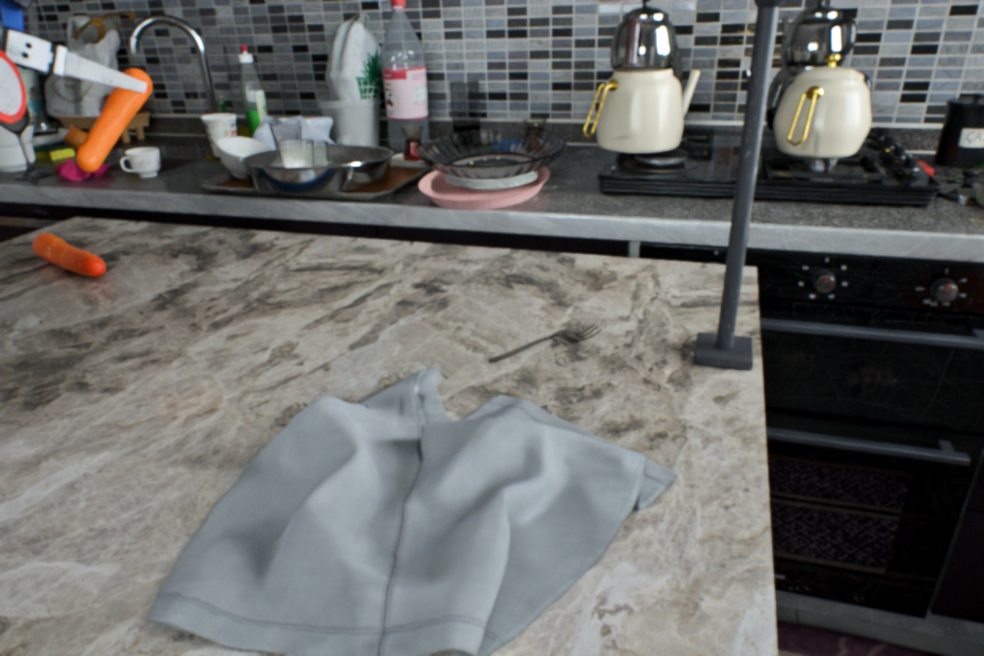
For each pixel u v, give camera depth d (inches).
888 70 59.46
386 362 30.22
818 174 47.08
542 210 48.69
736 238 27.03
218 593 18.20
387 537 20.20
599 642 16.81
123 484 23.09
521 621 17.34
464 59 69.90
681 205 48.58
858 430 47.43
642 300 35.29
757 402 26.25
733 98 64.06
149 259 43.86
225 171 63.97
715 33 62.17
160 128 83.71
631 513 20.92
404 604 17.15
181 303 37.11
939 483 47.35
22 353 32.31
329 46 68.43
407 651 16.17
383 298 36.74
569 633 17.08
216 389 28.62
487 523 19.24
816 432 48.43
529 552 19.46
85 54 75.95
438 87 71.97
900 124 60.90
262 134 62.89
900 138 60.75
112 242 47.37
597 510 20.33
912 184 45.53
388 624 16.90
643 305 34.72
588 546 19.33
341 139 69.73
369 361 30.36
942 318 42.58
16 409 27.74
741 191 26.21
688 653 16.44
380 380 28.81
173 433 25.76
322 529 18.89
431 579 18.01
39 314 36.44
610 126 50.89
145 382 29.37
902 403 45.68
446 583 17.52
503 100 70.54
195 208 56.51
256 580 18.85
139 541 20.58
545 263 40.65
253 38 75.78
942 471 46.91
